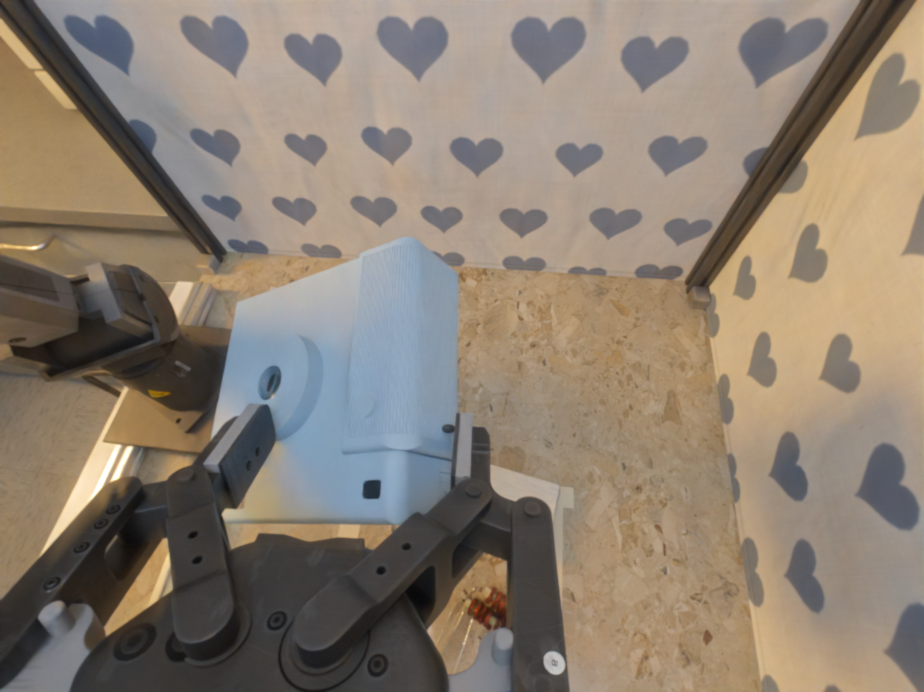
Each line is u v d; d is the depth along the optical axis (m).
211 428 0.452
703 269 0.483
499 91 0.359
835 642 0.283
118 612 0.403
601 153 0.397
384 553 0.120
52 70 0.371
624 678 0.361
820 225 0.329
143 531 0.146
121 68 0.382
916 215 0.250
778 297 0.374
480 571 0.402
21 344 0.293
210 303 0.551
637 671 0.362
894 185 0.267
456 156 0.419
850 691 0.268
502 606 0.365
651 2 0.295
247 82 0.379
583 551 0.405
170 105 0.409
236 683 0.098
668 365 0.484
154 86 0.394
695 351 0.490
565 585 0.393
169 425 0.456
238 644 0.104
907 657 0.234
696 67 0.326
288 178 0.469
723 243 0.447
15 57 0.857
